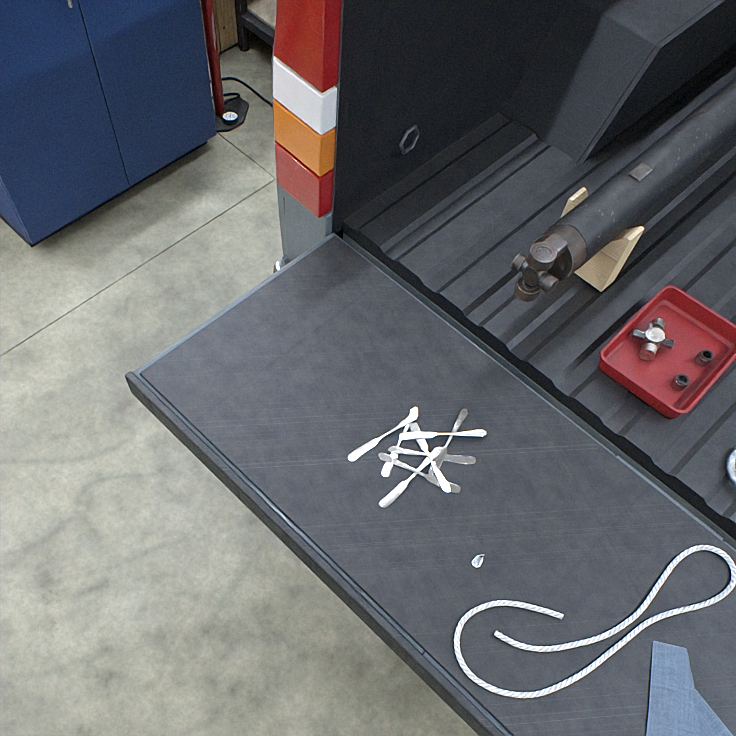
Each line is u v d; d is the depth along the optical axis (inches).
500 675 38.61
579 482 43.80
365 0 38.66
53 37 76.43
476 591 40.57
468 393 46.23
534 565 41.38
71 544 78.49
